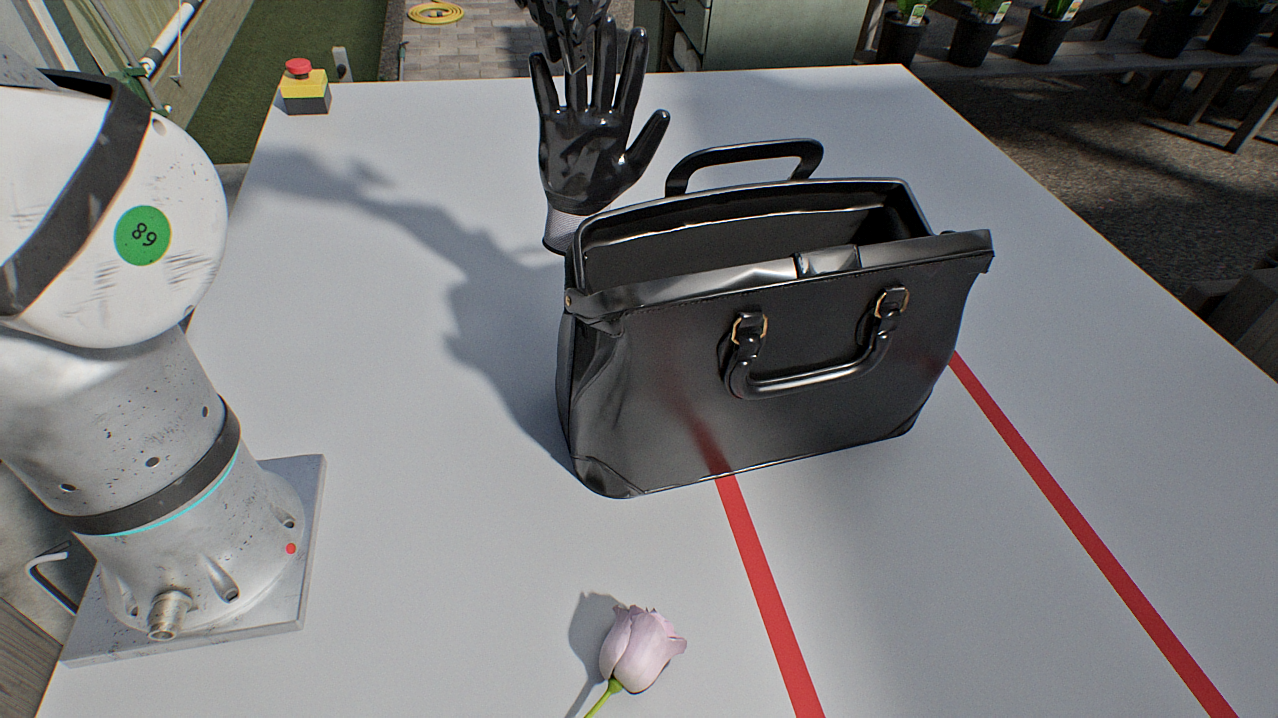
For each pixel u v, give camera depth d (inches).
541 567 24.85
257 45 143.24
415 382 31.00
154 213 13.28
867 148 48.86
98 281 12.58
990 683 22.68
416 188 42.52
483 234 39.38
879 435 29.49
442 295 35.38
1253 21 109.69
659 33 112.98
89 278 12.41
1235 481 29.10
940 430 30.35
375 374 31.24
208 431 19.69
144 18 110.26
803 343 23.63
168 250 13.79
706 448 26.20
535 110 50.84
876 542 26.20
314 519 25.17
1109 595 25.12
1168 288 97.18
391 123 48.37
